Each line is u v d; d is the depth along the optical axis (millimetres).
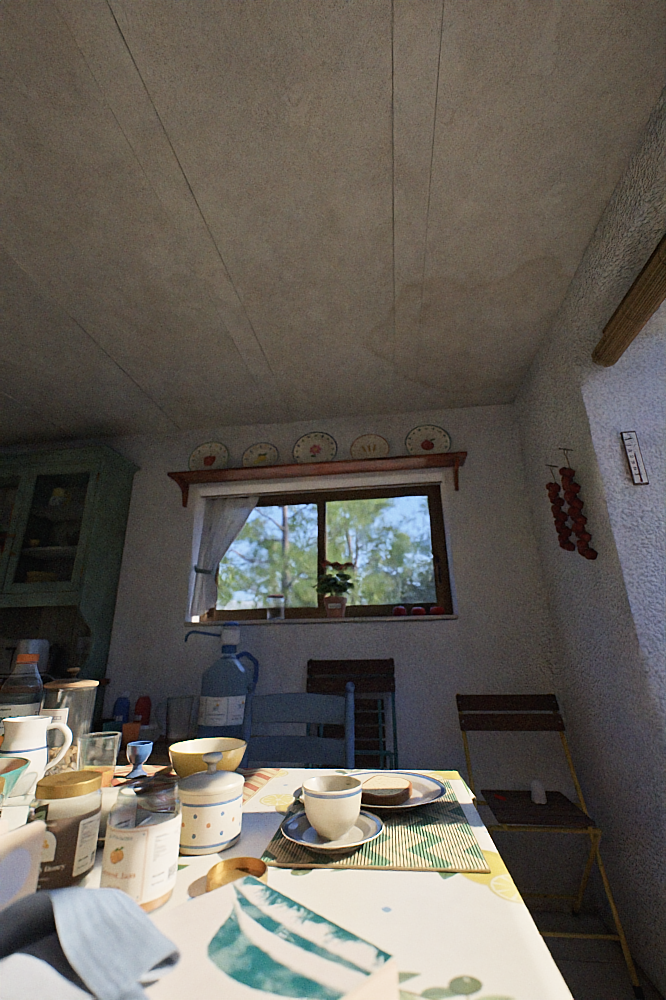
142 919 319
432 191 1312
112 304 1713
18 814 704
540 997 316
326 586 2274
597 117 1136
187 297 1686
